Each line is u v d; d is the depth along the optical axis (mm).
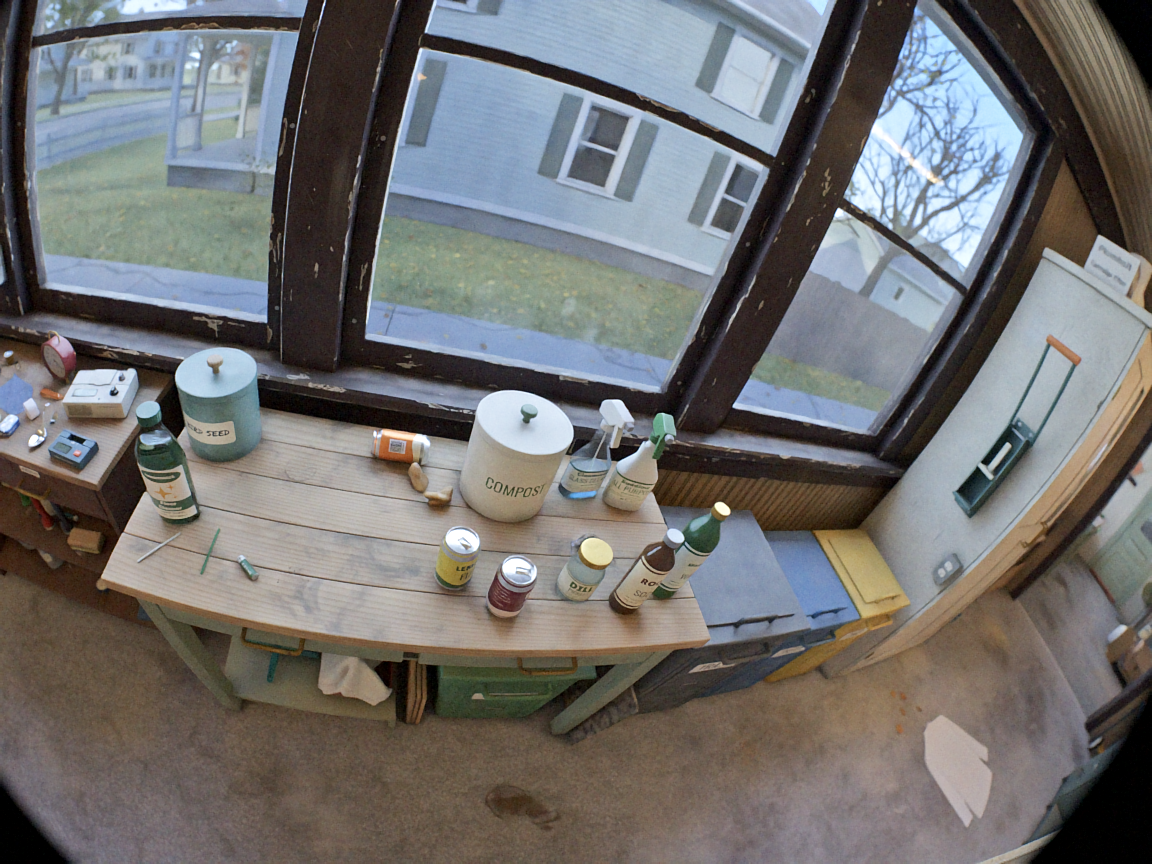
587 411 1208
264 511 744
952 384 1435
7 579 804
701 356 1201
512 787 1072
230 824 682
